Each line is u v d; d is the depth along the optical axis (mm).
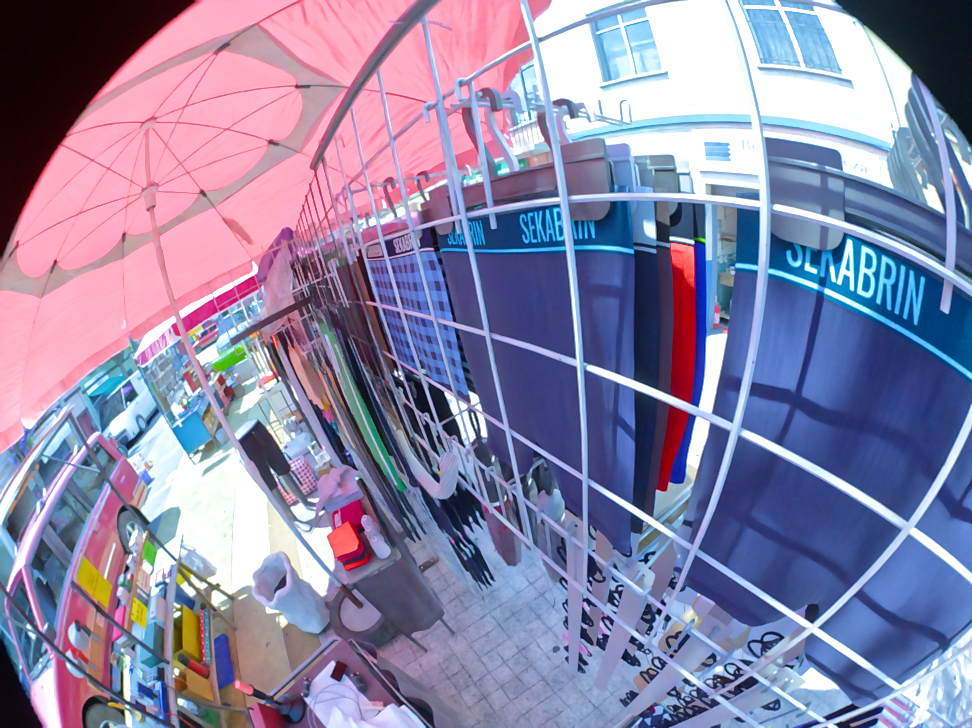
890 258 60
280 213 1463
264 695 735
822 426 126
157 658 852
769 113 1652
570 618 583
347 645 1079
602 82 2878
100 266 567
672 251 210
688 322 235
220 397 5144
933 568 72
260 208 1330
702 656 297
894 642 96
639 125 3018
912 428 78
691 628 244
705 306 239
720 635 259
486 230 244
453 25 290
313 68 433
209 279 1558
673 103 2458
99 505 1715
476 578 1640
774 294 120
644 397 243
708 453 205
